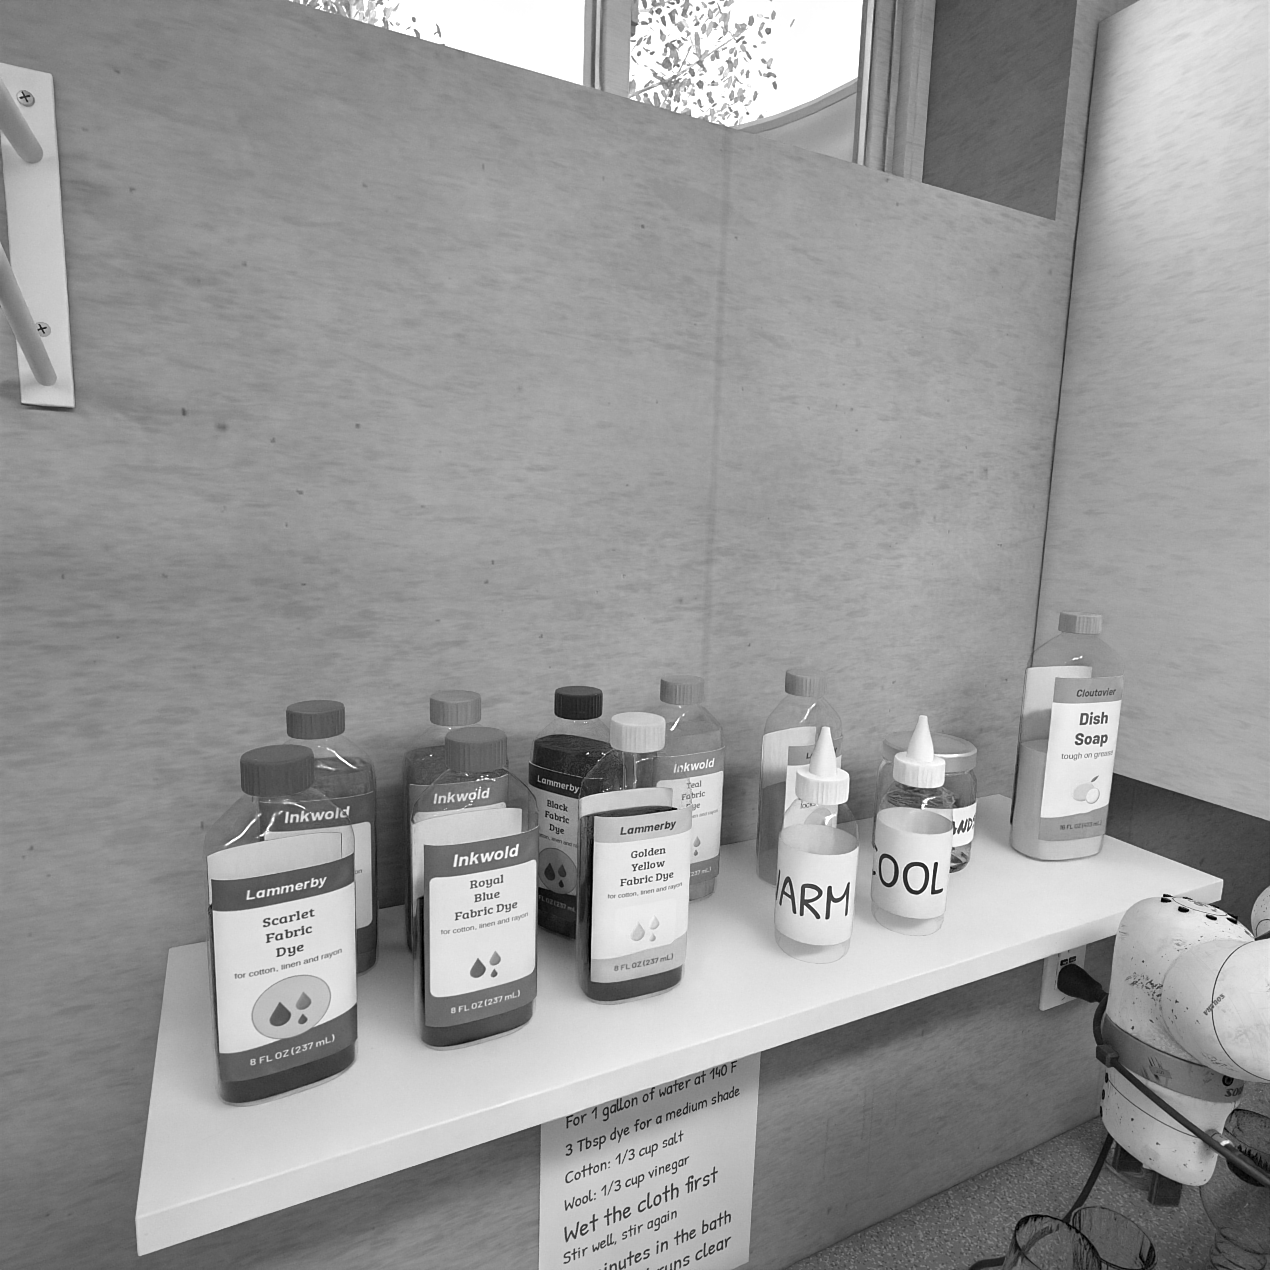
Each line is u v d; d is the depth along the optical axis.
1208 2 0.675
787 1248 0.811
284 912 0.372
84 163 0.439
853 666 0.739
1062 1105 0.995
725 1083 0.740
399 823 0.570
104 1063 0.507
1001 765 0.852
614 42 0.740
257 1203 0.341
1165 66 0.707
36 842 0.474
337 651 0.534
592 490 0.599
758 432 0.657
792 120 1.206
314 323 0.500
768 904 0.595
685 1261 0.749
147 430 0.469
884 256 0.689
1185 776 0.715
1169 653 0.723
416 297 0.525
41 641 0.461
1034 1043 0.950
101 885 0.492
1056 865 0.679
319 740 0.537
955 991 0.871
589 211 0.568
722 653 0.672
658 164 0.586
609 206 0.574
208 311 0.474
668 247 0.599
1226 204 0.669
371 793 0.475
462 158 0.525
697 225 0.607
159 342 0.466
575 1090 0.405
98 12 0.432
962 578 0.786
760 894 0.611
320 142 0.488
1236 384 0.667
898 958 0.528
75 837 0.482
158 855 0.504
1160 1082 0.494
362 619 0.539
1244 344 0.661
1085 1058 1.003
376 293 0.514
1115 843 0.731
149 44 0.444
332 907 0.385
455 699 0.497
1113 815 0.956
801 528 0.690
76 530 0.461
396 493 0.537
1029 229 0.760
